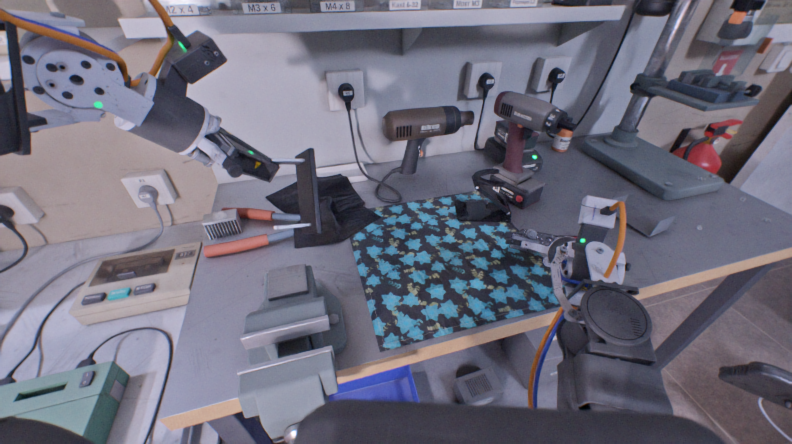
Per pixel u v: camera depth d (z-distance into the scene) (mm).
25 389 491
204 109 327
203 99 708
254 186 825
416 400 1028
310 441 63
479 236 677
